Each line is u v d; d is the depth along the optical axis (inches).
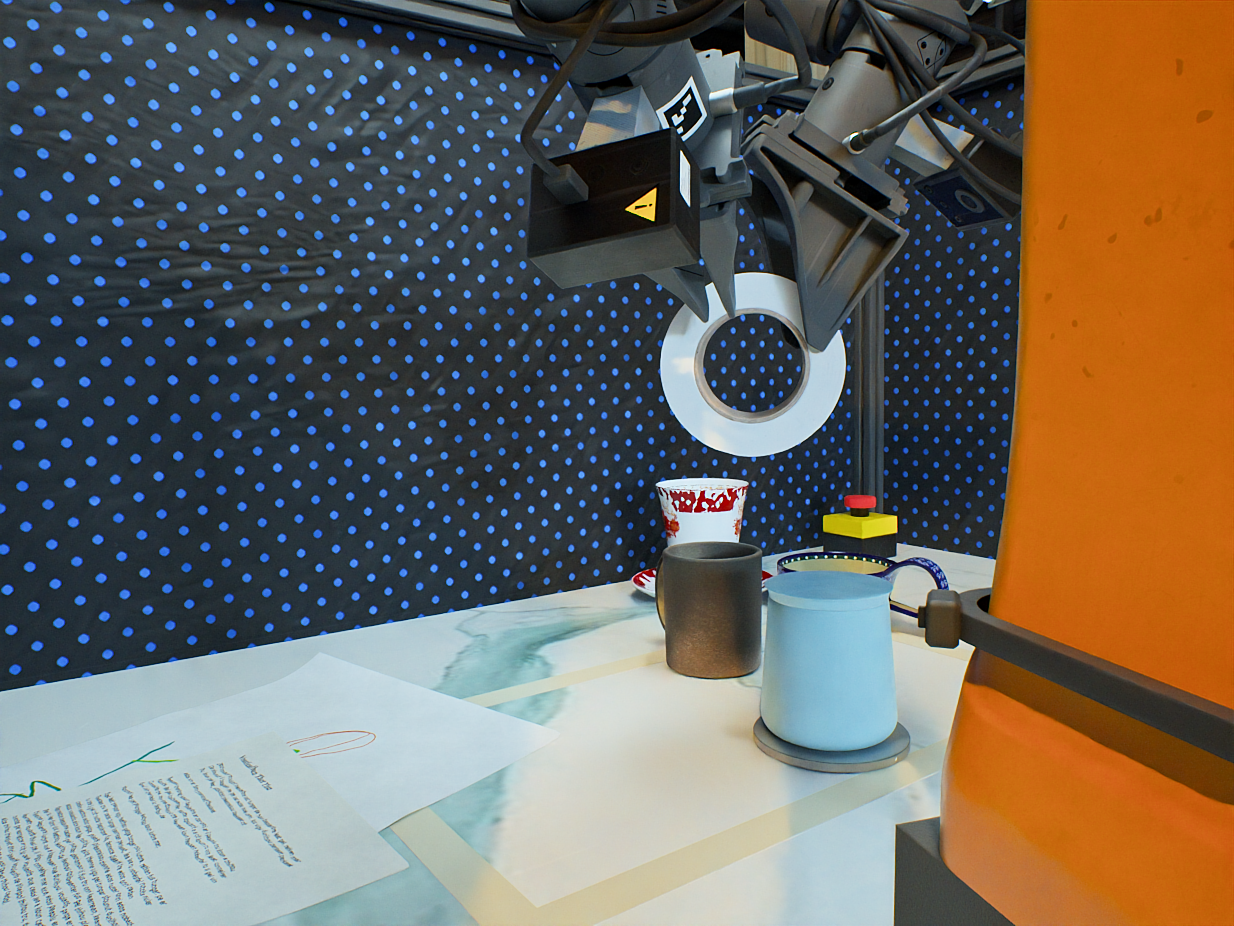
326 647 31.92
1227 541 3.18
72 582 28.78
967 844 4.19
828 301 20.15
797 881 16.38
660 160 13.68
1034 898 3.77
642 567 41.83
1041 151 4.01
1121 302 3.63
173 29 29.30
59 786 20.98
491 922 15.33
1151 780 3.35
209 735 23.77
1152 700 3.19
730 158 16.03
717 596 27.14
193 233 30.08
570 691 26.80
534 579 38.57
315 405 32.79
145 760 22.38
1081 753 3.67
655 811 19.19
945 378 45.66
